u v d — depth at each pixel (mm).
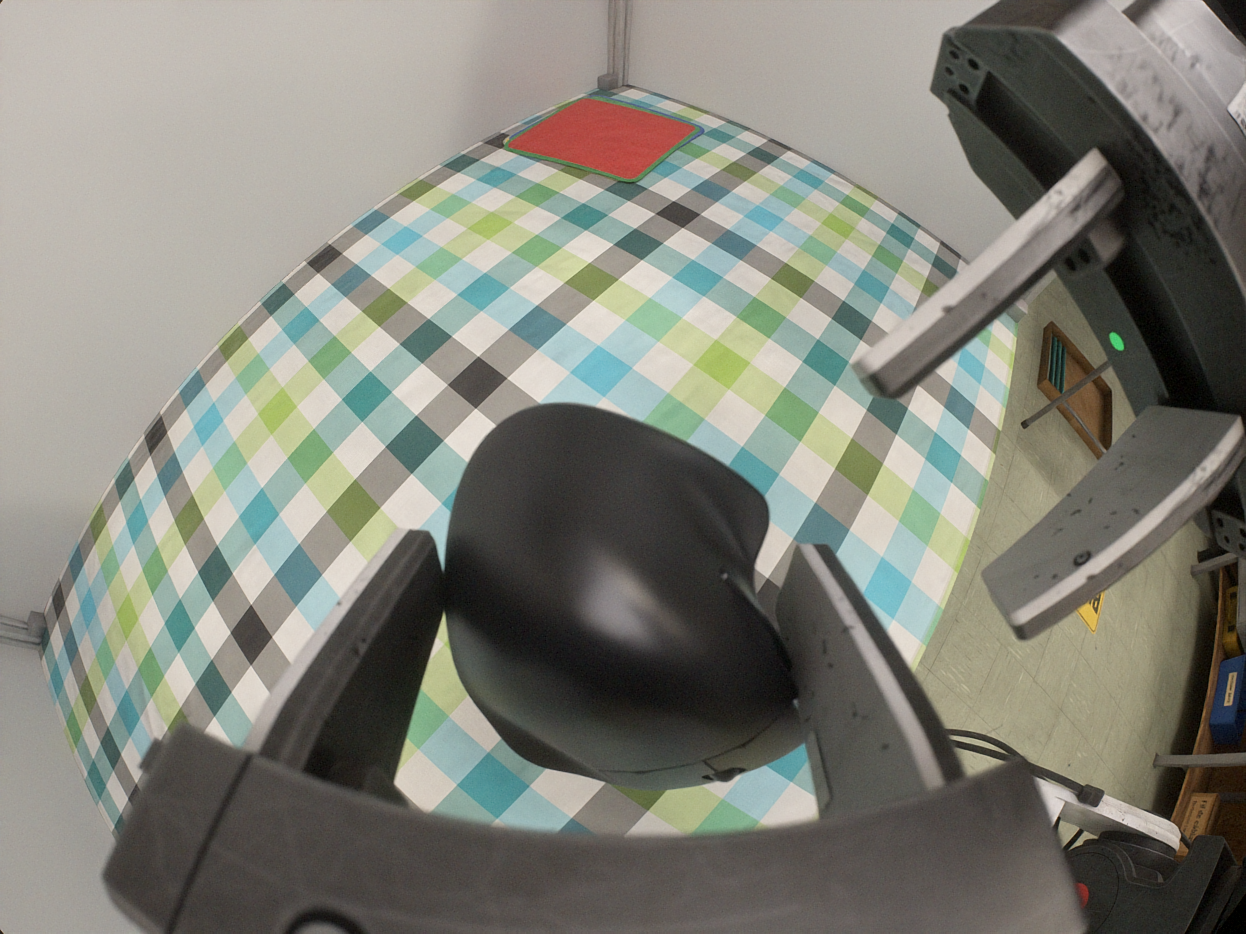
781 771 289
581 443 85
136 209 236
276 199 387
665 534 78
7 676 167
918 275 494
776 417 402
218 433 386
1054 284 1623
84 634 280
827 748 63
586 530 72
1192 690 744
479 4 377
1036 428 1244
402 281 459
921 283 488
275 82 277
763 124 593
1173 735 685
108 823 188
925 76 352
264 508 358
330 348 425
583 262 469
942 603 338
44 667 245
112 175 188
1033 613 51
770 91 532
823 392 415
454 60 430
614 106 619
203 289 373
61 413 254
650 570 72
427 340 427
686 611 70
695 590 74
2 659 171
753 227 503
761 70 508
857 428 401
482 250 476
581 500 76
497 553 75
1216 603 892
